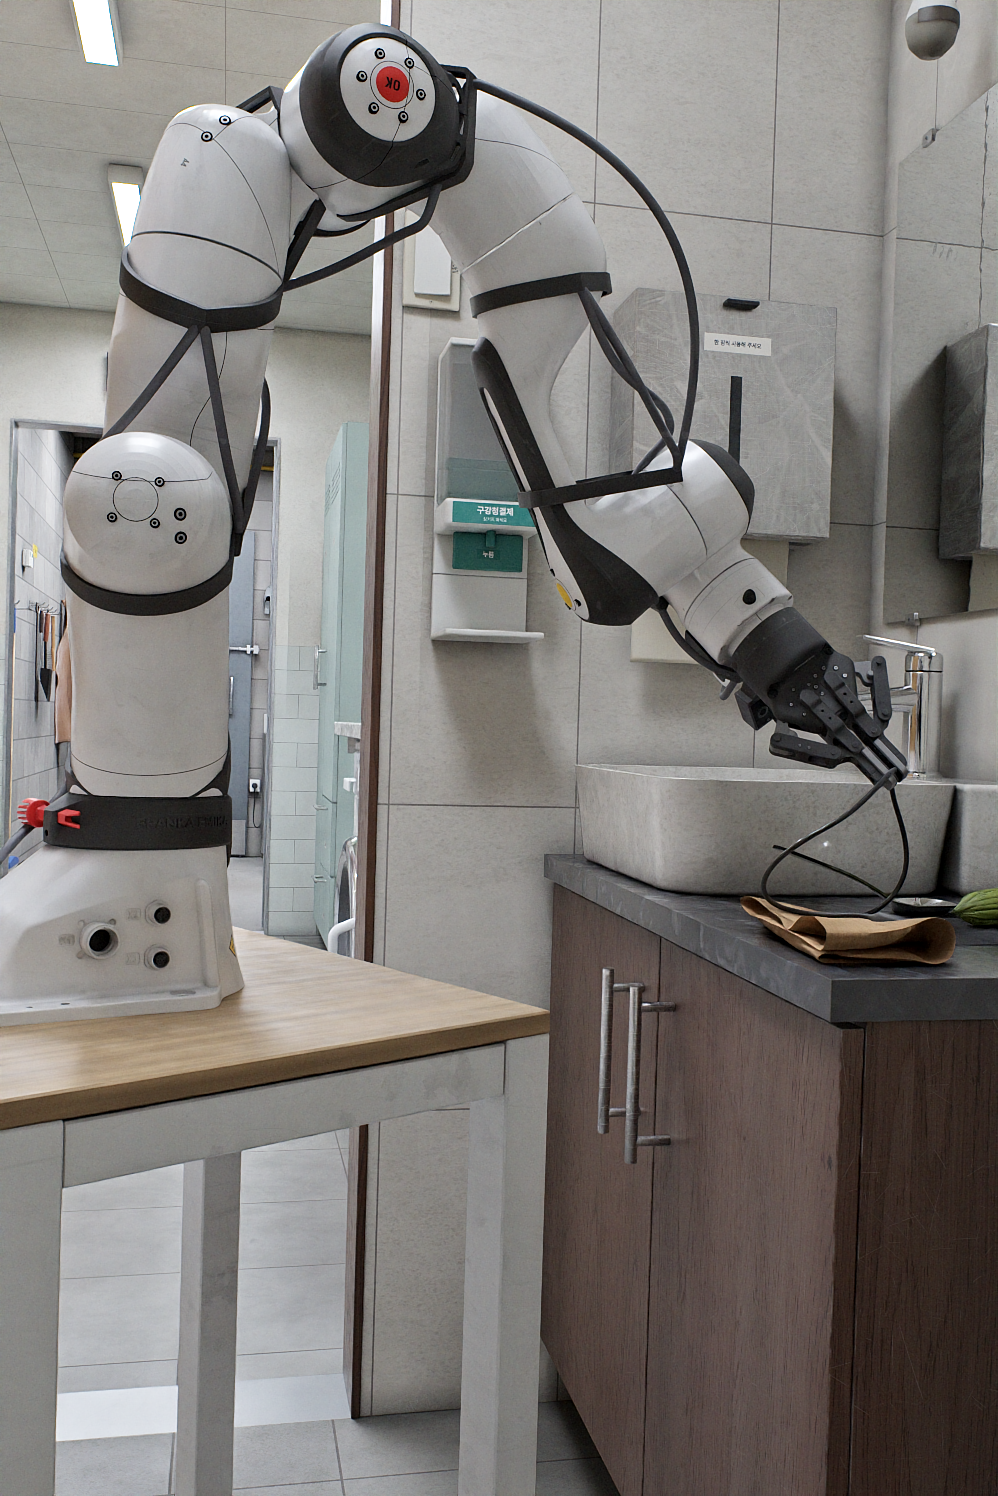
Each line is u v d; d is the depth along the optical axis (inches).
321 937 217.54
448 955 68.96
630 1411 54.14
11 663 211.24
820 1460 37.30
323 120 35.71
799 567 72.46
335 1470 63.68
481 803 69.12
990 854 55.84
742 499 43.49
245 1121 30.56
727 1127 44.70
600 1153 59.29
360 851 70.90
